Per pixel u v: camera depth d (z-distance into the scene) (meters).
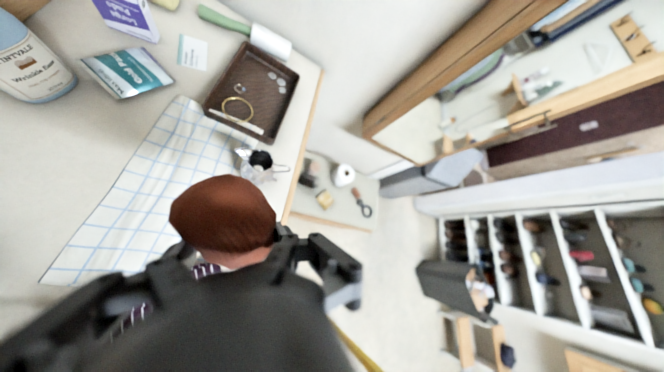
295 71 0.495
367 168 1.279
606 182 0.963
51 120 0.278
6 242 0.233
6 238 0.234
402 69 0.573
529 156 2.690
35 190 0.254
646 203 1.042
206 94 0.398
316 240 0.129
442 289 1.552
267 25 0.519
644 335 0.941
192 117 0.364
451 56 0.446
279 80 0.495
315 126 0.924
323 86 0.684
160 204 0.314
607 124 2.150
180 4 0.419
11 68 0.229
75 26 0.319
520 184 1.271
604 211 1.212
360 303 0.097
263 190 0.408
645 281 1.138
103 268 0.265
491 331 1.676
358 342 1.329
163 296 0.066
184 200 0.120
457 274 1.439
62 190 0.266
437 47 0.499
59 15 0.312
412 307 1.660
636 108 2.008
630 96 2.067
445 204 1.711
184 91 0.378
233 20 0.440
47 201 0.257
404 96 0.569
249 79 0.453
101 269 0.264
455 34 0.457
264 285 0.073
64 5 0.318
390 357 1.426
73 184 0.273
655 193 0.977
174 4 0.395
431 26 0.457
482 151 3.281
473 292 1.399
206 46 0.424
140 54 0.337
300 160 0.473
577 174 1.059
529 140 2.748
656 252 1.135
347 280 0.095
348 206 1.038
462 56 0.418
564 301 1.378
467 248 1.921
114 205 0.287
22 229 0.241
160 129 0.341
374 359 1.357
